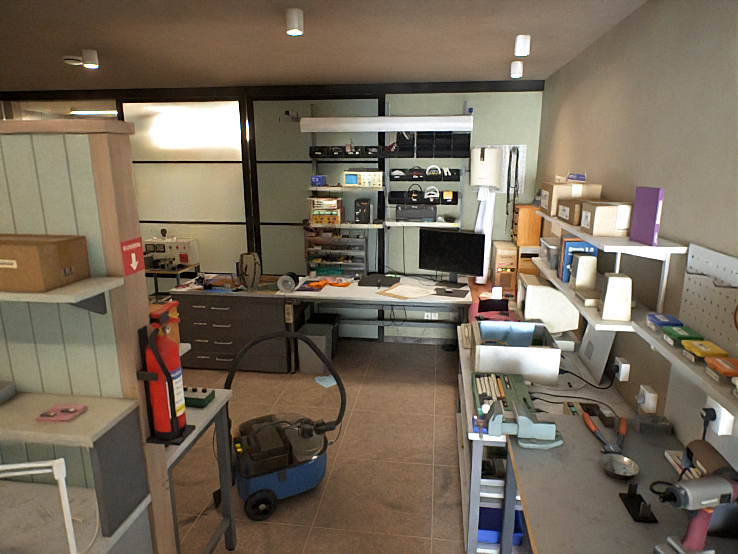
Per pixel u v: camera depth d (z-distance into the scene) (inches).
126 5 85.25
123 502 56.49
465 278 179.80
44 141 52.64
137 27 99.31
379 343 194.40
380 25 98.03
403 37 107.61
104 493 53.15
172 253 187.15
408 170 170.71
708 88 63.19
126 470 56.87
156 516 63.06
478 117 172.09
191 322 165.89
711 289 59.48
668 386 69.61
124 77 158.80
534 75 155.89
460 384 120.64
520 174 162.32
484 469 86.69
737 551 47.25
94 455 51.98
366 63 136.35
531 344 103.94
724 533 49.25
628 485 54.32
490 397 82.82
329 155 169.45
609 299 71.63
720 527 49.15
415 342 194.31
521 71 134.27
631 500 53.89
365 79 163.22
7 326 58.77
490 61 133.78
